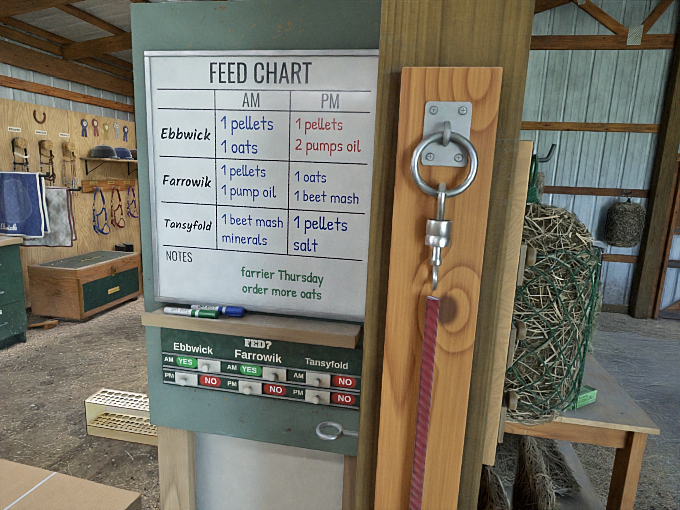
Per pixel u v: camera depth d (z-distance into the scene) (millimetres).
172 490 1191
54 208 3659
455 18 405
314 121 900
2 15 3291
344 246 936
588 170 4834
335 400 1006
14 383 2885
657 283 4794
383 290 464
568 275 843
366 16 857
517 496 1184
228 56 907
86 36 4309
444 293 433
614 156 4762
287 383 1021
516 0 393
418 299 439
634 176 4762
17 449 2233
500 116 413
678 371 3510
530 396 896
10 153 3892
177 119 953
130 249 5381
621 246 4672
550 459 1747
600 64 4631
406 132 412
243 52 897
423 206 421
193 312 963
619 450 1434
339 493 1174
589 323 885
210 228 986
